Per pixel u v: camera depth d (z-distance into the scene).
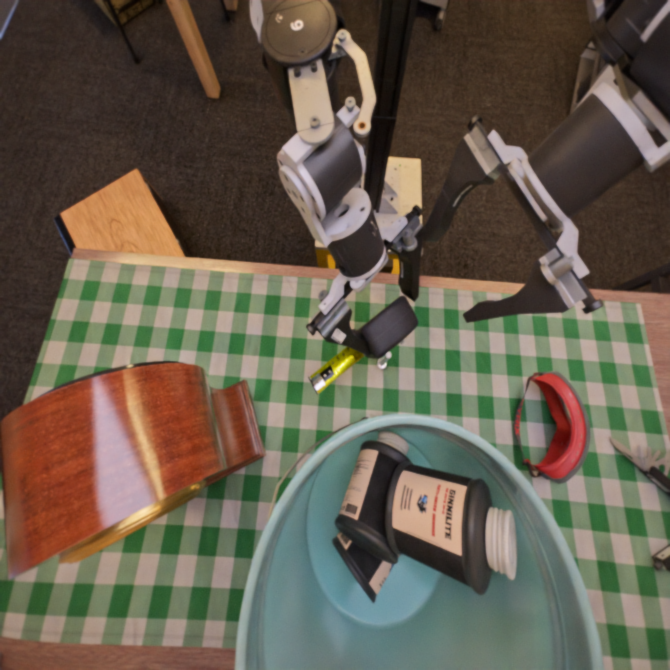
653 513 0.520
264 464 0.523
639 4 0.211
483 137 0.255
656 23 0.171
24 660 0.456
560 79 1.718
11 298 1.348
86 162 1.521
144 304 0.587
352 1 1.830
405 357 0.573
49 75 1.638
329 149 0.214
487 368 0.572
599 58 1.527
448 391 0.560
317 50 0.217
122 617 0.470
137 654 0.460
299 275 0.609
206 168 1.531
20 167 1.503
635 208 1.528
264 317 0.586
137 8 1.735
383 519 0.341
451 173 0.278
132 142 1.556
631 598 0.491
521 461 0.534
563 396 0.498
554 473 0.479
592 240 1.481
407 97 1.669
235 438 0.470
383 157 0.749
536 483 0.526
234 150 1.561
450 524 0.282
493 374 0.569
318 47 0.218
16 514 0.234
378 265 0.290
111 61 1.673
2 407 1.241
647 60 0.179
